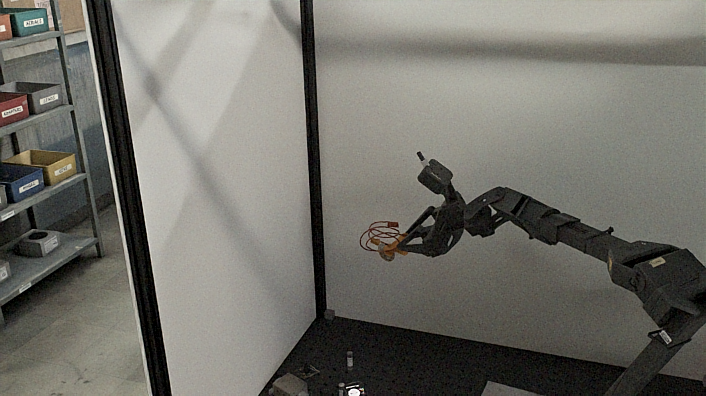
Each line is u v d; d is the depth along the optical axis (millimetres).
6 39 3103
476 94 1255
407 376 1347
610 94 1174
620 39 1137
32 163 3710
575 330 1363
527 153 1263
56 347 3023
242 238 1172
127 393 2711
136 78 855
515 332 1412
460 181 1330
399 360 1396
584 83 1182
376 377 1345
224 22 1039
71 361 2922
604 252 879
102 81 788
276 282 1326
